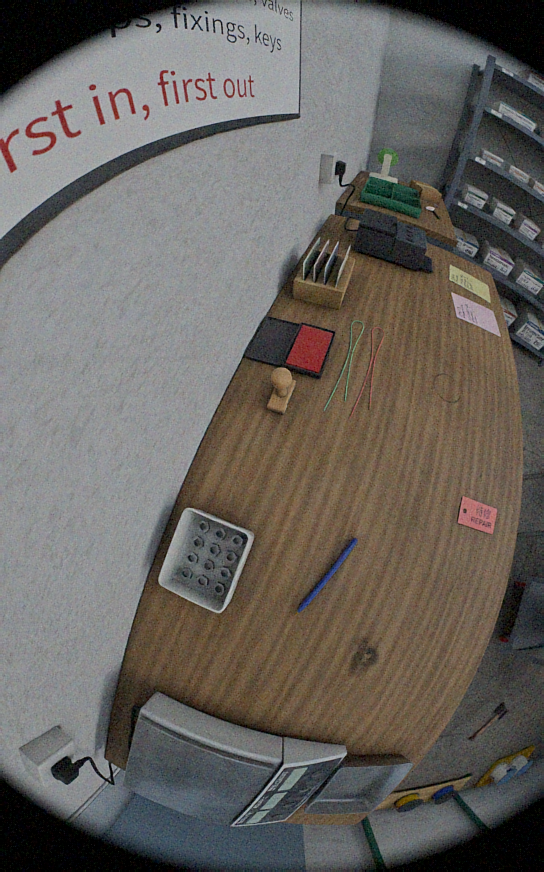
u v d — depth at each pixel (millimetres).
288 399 421
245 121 139
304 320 499
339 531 366
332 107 278
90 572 207
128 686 262
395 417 427
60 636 153
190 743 172
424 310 521
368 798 142
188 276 231
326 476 394
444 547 351
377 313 510
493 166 561
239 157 188
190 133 106
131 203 120
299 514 375
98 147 59
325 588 337
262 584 340
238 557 351
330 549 357
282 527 369
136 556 300
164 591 332
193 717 226
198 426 391
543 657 781
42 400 125
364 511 375
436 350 480
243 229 284
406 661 287
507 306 1441
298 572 346
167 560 308
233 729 225
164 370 260
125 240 137
